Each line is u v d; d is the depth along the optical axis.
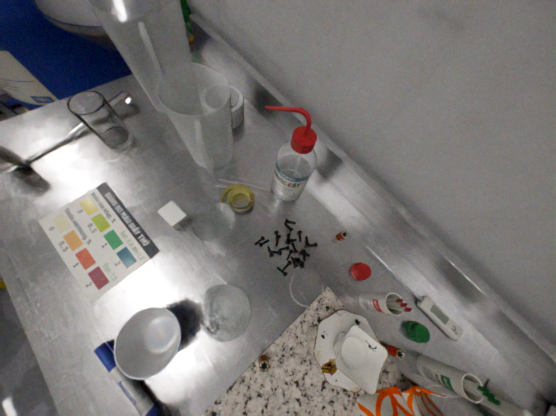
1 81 0.741
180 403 0.288
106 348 0.294
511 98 0.219
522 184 0.253
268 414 0.292
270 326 0.336
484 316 0.336
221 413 0.287
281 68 0.453
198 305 0.337
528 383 0.344
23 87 0.757
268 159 0.461
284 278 0.367
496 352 0.357
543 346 0.292
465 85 0.240
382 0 0.253
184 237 0.376
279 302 0.351
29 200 0.372
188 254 0.365
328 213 0.425
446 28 0.226
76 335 0.305
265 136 0.485
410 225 0.345
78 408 0.276
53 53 0.701
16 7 0.588
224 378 0.304
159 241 0.369
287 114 0.427
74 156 0.414
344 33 0.310
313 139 0.287
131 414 0.279
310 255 0.388
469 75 0.233
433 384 0.329
